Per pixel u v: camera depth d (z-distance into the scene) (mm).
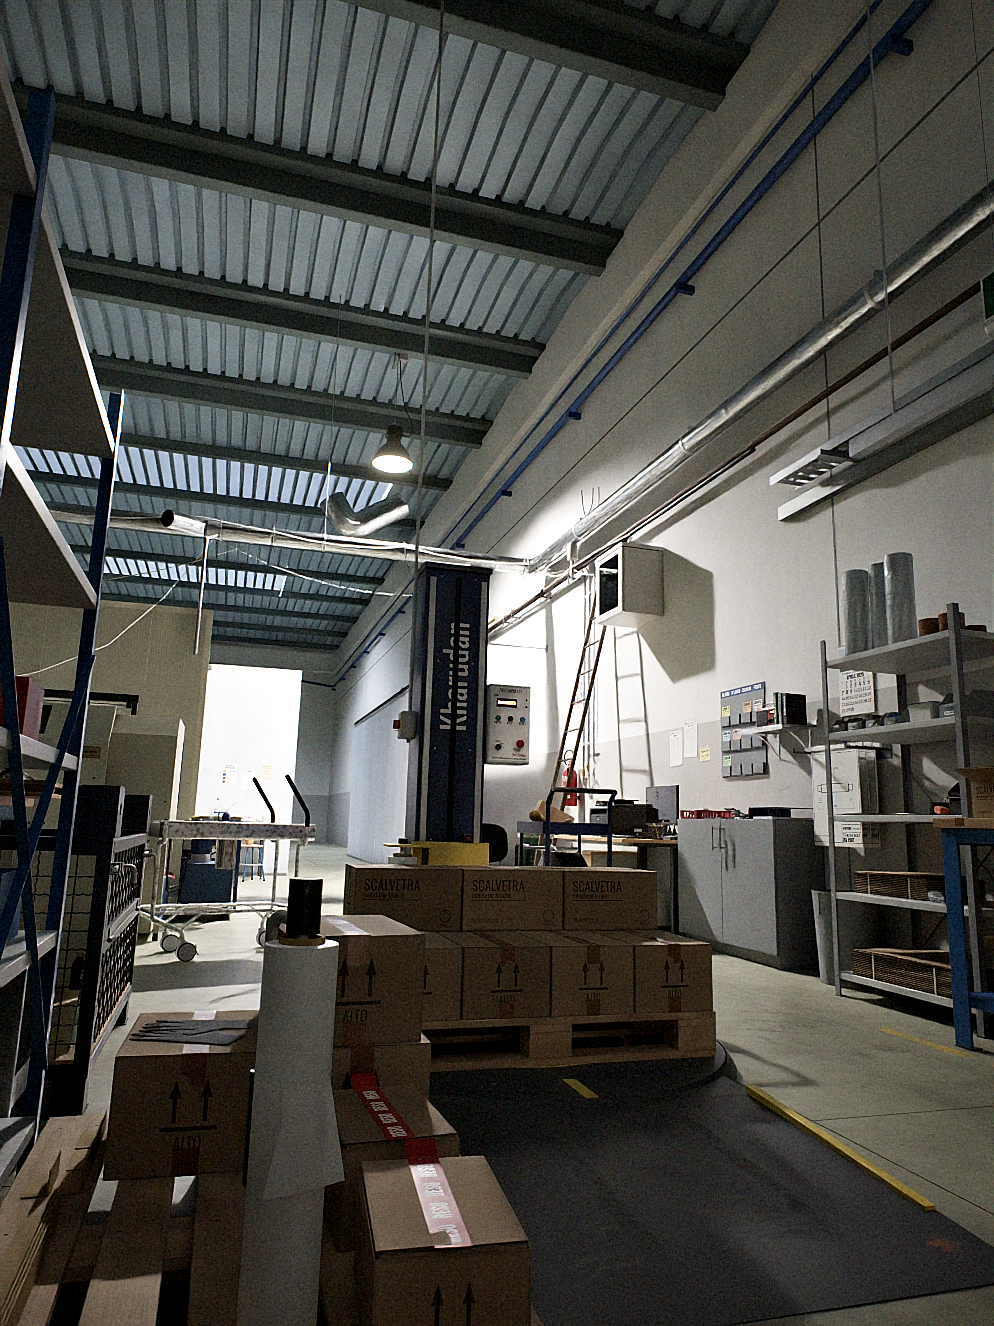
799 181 6317
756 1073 2982
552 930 3233
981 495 4514
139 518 9434
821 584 5702
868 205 5561
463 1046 2945
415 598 4480
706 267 7555
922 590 4852
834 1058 3211
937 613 4734
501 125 8181
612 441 9225
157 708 8975
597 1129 2215
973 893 3712
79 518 9295
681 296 7966
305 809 5310
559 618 10317
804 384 6058
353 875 3102
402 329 11223
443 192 8810
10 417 1235
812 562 5811
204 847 7136
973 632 3963
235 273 10351
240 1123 1687
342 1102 1608
